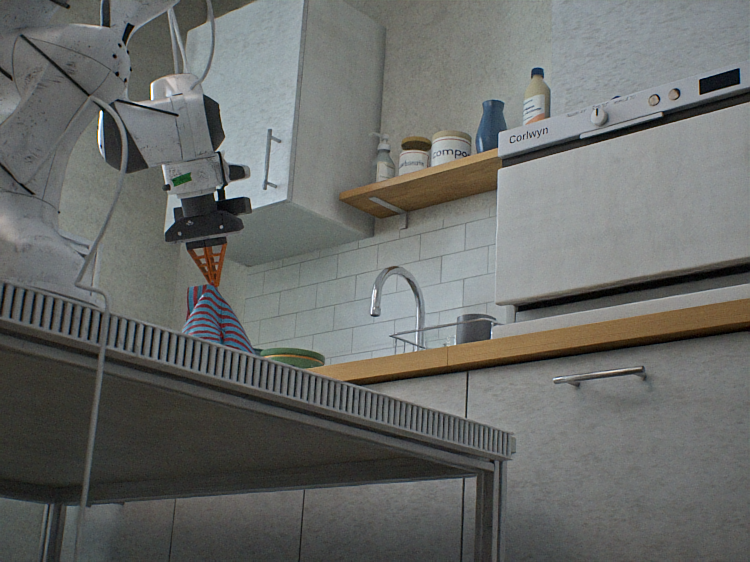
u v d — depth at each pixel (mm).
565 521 1982
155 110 1735
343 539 2295
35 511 3347
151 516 2694
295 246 3428
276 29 3310
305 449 2056
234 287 3668
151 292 3786
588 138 2231
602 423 1986
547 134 2280
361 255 3325
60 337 1324
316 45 3271
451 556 2116
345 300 3319
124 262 3725
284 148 3147
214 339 1814
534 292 2200
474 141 3171
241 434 1953
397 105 3405
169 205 3422
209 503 2577
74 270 1412
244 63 3366
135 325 1402
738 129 2008
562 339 2058
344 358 3261
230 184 3259
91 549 2807
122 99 1739
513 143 2330
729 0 2354
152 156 1750
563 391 2054
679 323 1916
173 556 2608
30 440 2134
